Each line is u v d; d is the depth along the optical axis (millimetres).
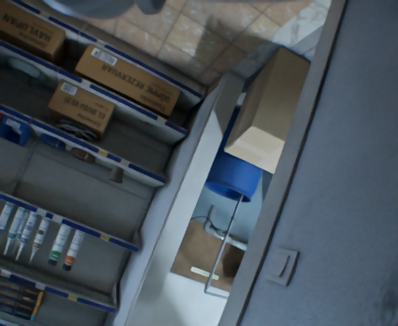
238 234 2826
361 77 726
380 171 574
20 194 2081
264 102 1489
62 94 1874
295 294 661
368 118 655
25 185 2092
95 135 2071
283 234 786
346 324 514
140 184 2418
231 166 2252
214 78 2097
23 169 2078
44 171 2140
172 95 2122
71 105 1899
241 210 2828
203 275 2691
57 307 2205
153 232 2015
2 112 1707
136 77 2020
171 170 2266
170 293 2602
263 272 798
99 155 1950
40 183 2133
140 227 2467
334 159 714
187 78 2197
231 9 1401
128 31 1864
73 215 2234
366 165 614
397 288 454
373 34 738
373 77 684
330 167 717
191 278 2650
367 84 696
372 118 643
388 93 622
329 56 889
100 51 1917
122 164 2001
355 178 630
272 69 1512
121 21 1778
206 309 2734
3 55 1781
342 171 674
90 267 2294
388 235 507
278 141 1514
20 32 1716
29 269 2093
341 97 774
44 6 1790
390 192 535
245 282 832
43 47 1777
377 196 560
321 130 804
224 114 1921
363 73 724
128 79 2000
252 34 1527
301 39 1428
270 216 850
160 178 2103
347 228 600
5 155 2028
